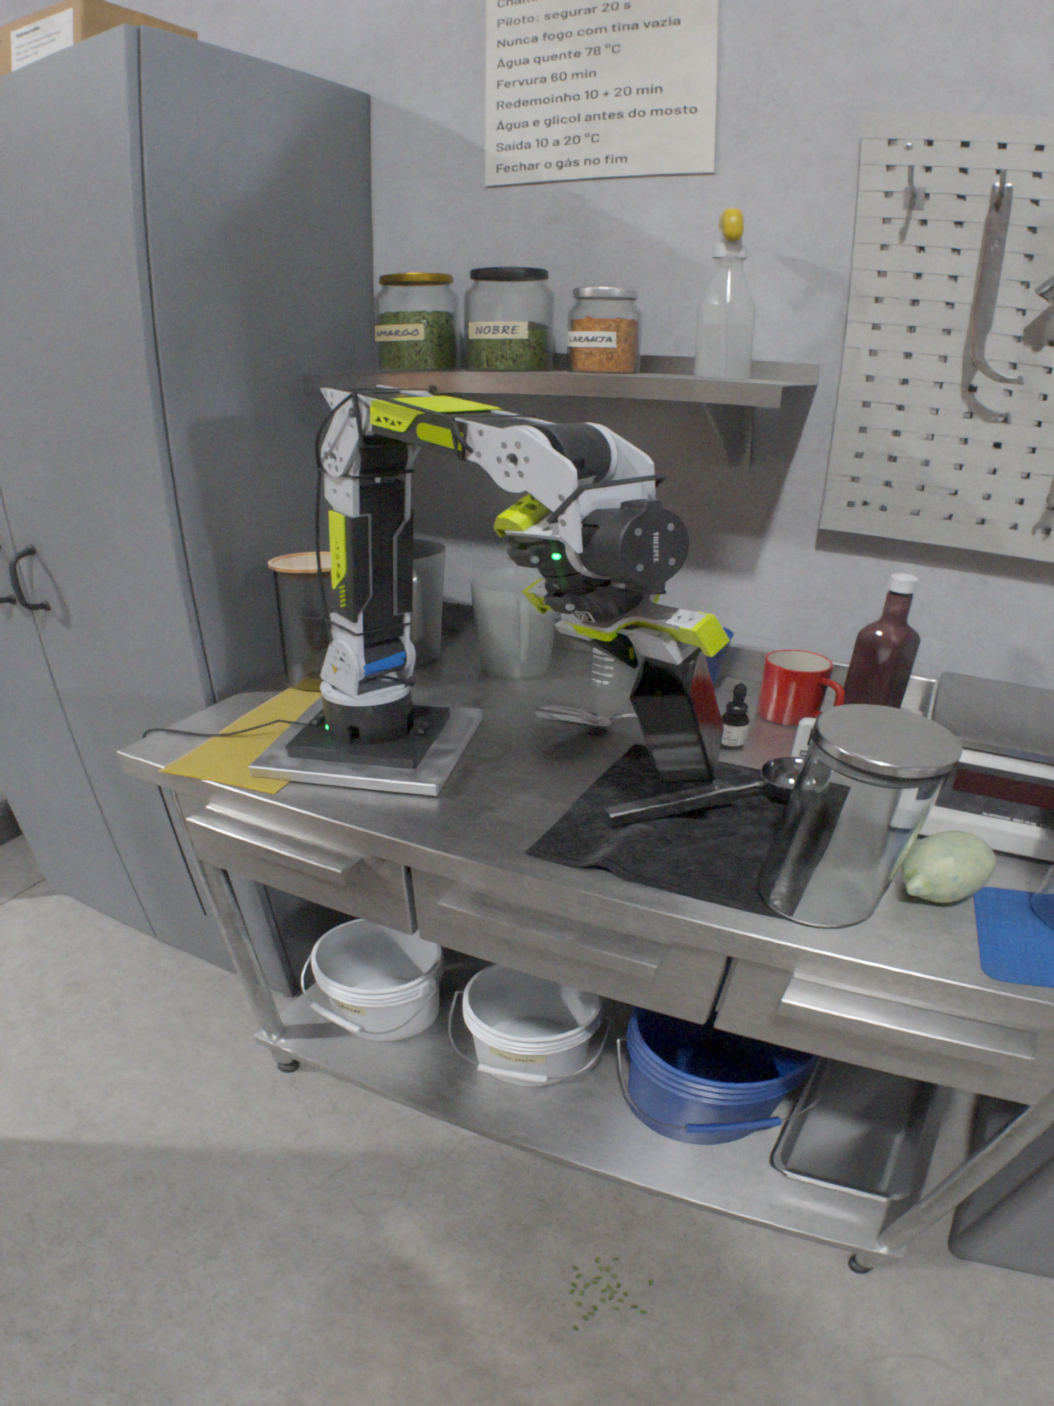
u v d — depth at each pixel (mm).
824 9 658
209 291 865
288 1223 1072
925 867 661
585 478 548
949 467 887
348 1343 879
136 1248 1001
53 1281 924
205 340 891
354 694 863
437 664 1202
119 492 962
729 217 752
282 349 1001
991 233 694
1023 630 973
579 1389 816
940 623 1021
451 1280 988
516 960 830
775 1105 1070
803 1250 1020
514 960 831
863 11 643
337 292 1043
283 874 938
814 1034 702
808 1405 772
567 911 735
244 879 1313
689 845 775
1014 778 758
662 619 584
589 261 958
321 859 841
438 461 1222
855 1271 971
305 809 835
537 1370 846
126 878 1537
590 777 901
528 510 563
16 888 1850
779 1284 965
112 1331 858
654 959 703
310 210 937
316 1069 1388
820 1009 637
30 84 685
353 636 824
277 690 1113
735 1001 722
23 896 1822
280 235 916
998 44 610
